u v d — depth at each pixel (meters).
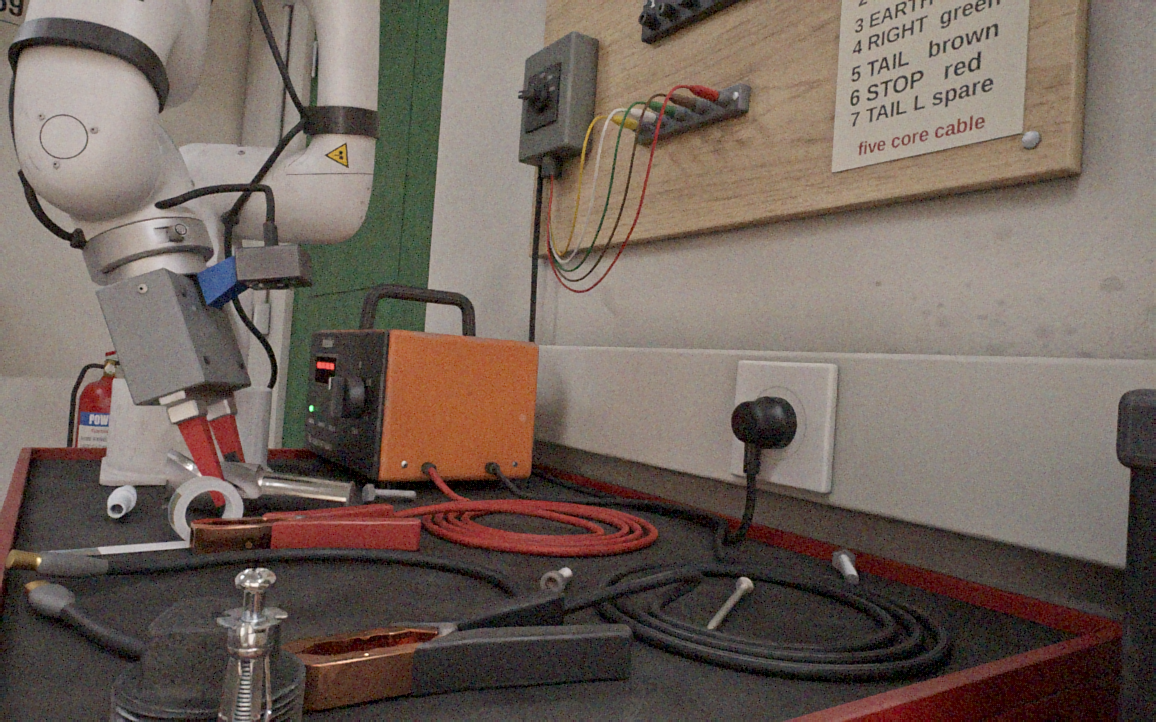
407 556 0.416
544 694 0.266
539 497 0.641
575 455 0.823
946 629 0.373
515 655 0.269
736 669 0.300
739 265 0.644
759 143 0.612
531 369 0.700
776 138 0.597
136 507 0.515
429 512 0.510
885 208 0.533
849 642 0.326
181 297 0.485
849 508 0.488
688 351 0.623
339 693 0.241
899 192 0.505
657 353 0.655
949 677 0.282
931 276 0.501
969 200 0.484
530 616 0.310
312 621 0.322
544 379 0.802
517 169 0.979
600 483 0.719
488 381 0.676
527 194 0.952
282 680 0.212
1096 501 0.373
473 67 1.111
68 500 0.522
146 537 0.439
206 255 0.538
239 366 0.557
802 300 0.587
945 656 0.323
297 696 0.212
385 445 0.626
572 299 0.851
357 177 0.647
